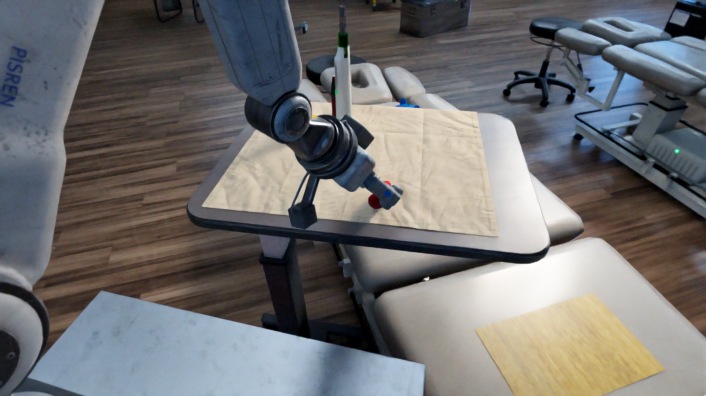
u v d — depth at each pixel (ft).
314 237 1.731
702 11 10.480
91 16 0.555
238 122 9.093
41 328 0.603
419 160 2.127
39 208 0.570
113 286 5.387
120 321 1.870
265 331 1.813
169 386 1.618
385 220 1.755
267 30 0.892
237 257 5.766
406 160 2.129
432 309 2.786
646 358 2.442
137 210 6.669
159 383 1.628
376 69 6.193
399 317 2.748
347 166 1.326
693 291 5.078
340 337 4.705
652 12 16.047
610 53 6.720
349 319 4.898
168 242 6.043
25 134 0.529
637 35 7.154
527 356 2.480
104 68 12.203
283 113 1.034
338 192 1.923
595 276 2.972
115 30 15.641
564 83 9.457
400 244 1.662
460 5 14.031
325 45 13.348
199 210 1.844
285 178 2.025
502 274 3.023
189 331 1.821
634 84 10.312
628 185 6.892
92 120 9.386
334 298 5.154
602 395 2.277
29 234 0.569
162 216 6.531
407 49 12.830
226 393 1.591
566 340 2.558
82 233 6.247
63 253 5.905
